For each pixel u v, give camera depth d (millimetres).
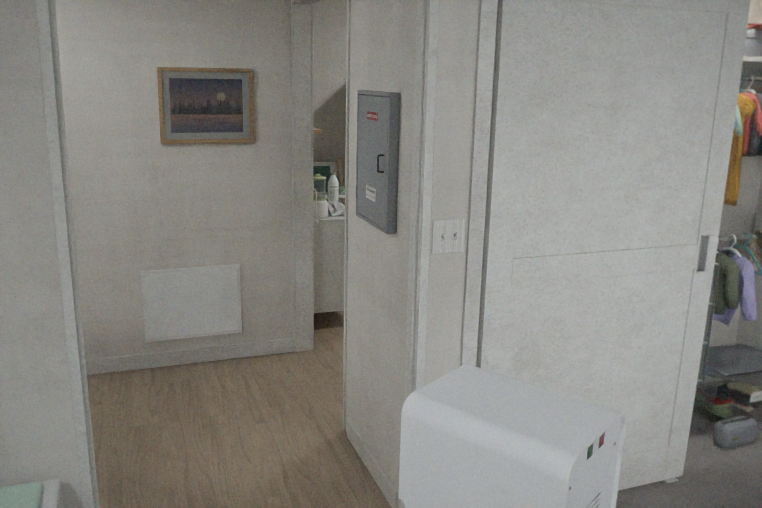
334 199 4700
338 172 5542
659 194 2557
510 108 2250
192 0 3579
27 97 1753
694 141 2554
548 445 1201
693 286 2715
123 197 3695
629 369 2714
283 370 3971
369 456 2950
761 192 3698
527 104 2277
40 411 1952
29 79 1745
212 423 3351
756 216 3716
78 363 1957
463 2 2094
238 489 2822
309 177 4001
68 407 1977
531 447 1207
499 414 1307
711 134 2573
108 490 2790
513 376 2525
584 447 1195
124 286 3808
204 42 3648
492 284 2389
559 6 2232
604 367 2666
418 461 1368
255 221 3975
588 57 2314
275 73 3814
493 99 2250
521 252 2408
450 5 2082
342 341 4424
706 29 2453
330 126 5735
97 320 3802
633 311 2649
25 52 1728
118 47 3512
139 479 2872
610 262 2543
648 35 2375
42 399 1946
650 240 2594
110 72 3527
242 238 3972
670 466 2919
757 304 3768
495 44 2221
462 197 2252
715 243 2701
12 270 1839
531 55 2239
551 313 2516
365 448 2996
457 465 1305
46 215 1836
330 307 4605
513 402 1357
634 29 2350
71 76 3469
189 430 3279
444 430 1311
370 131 2589
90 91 3516
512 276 2409
